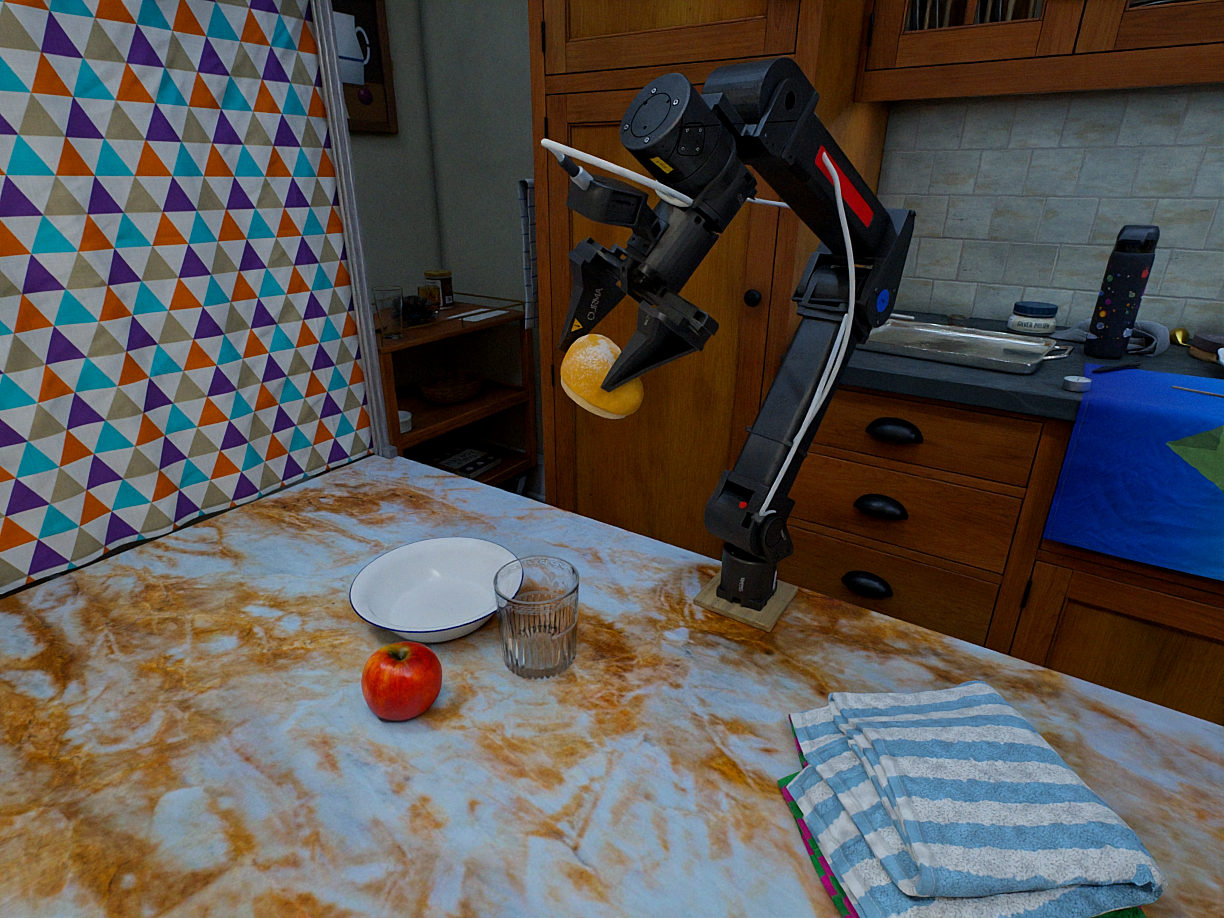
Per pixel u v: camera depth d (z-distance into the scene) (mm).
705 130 479
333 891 458
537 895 456
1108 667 1212
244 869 473
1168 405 1043
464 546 807
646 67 1341
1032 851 418
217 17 834
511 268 2484
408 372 2647
